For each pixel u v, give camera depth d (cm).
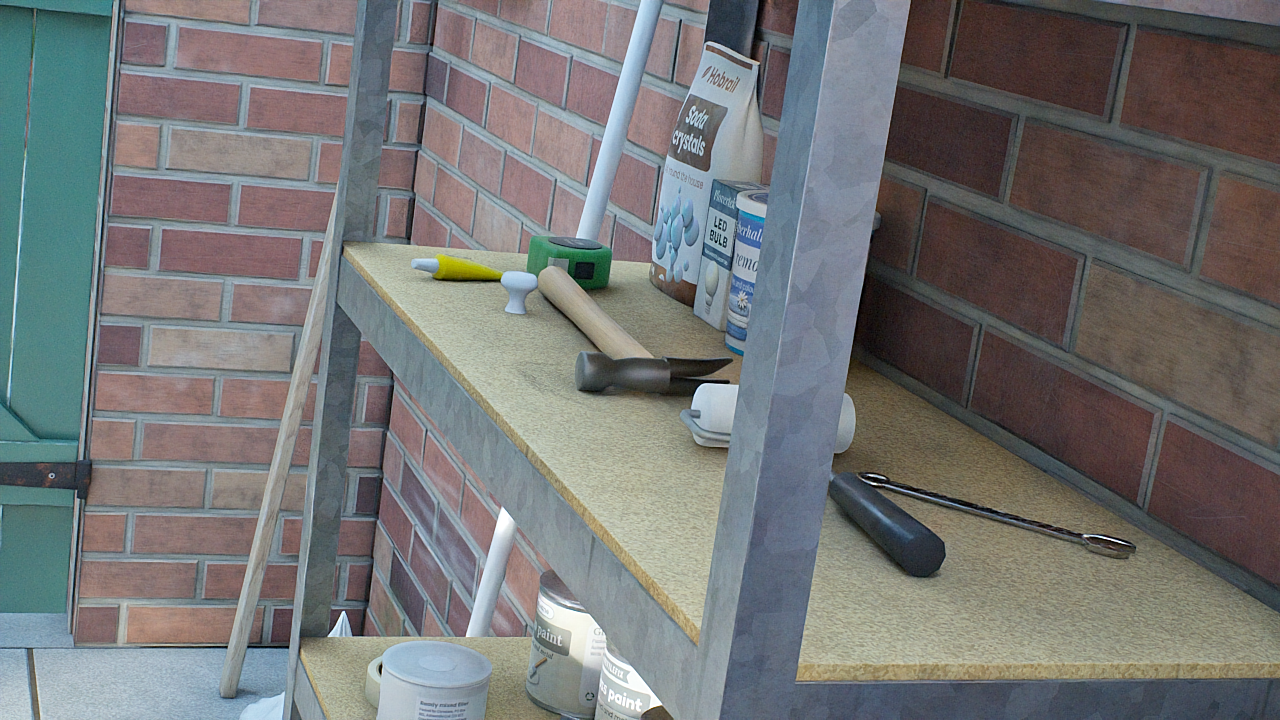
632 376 131.1
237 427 298.1
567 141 228.2
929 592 100.1
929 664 90.1
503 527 201.7
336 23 287.0
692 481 113.8
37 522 293.7
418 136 295.5
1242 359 110.4
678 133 168.3
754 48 178.0
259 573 284.4
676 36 196.8
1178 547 115.3
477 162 263.8
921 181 147.7
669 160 169.5
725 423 119.9
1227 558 110.7
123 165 282.2
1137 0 84.3
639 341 148.8
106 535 295.9
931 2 146.6
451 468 268.3
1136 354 120.0
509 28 254.6
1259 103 110.4
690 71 192.6
